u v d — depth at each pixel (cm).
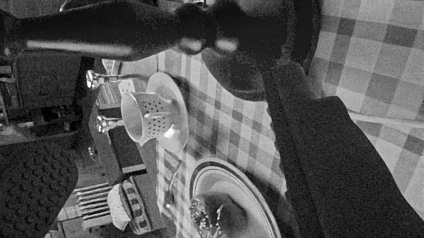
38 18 23.9
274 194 36.2
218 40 30.0
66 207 306.3
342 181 5.4
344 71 25.8
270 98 8.9
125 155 238.3
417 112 22.0
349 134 6.3
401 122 22.4
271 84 9.6
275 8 26.8
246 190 37.6
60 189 12.6
